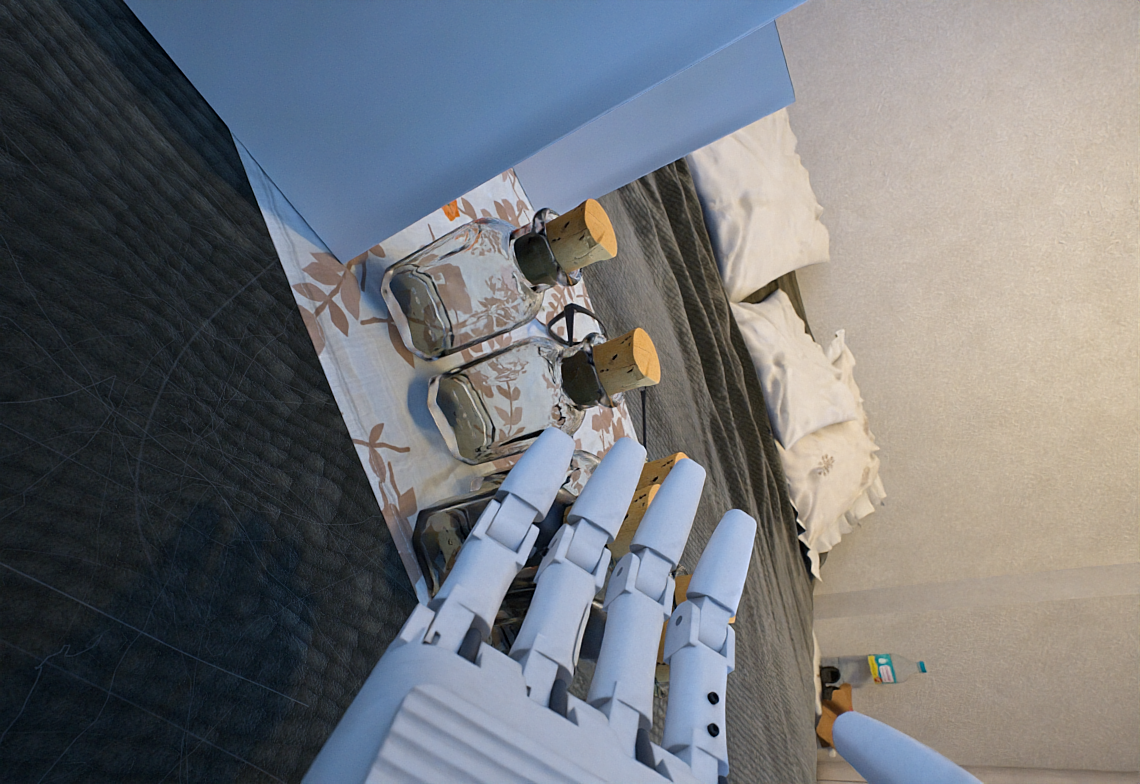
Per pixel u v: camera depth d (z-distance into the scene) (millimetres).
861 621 1766
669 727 118
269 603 186
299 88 204
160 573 157
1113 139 1368
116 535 150
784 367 1257
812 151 1634
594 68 182
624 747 102
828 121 1598
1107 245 1421
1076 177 1413
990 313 1556
